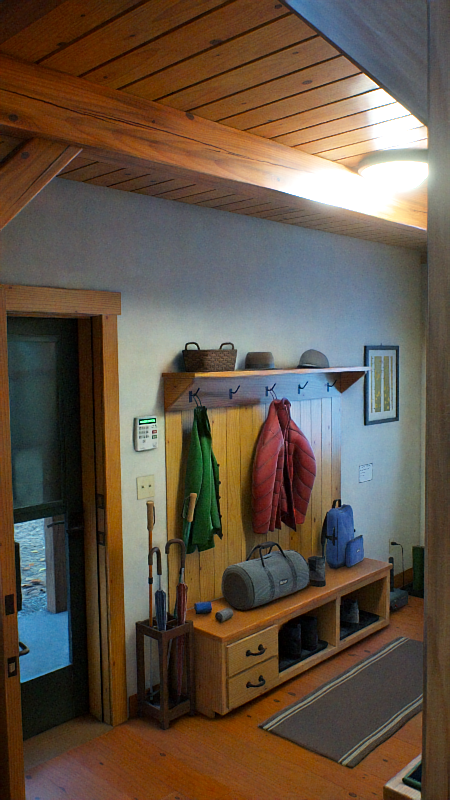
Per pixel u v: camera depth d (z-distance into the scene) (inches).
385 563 180.80
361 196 121.17
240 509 160.77
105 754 126.28
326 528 179.46
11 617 78.04
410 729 133.39
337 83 81.78
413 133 100.77
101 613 135.73
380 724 134.77
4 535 77.11
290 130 98.98
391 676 155.33
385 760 123.20
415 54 26.94
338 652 169.02
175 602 141.14
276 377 167.62
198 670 140.65
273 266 166.70
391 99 87.11
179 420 145.88
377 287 200.60
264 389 164.57
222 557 156.99
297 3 30.67
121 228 133.61
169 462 144.29
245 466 161.45
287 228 169.98
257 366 153.40
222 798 113.15
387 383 205.87
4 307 75.97
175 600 146.99
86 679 140.04
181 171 92.62
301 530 177.96
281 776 118.98
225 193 137.27
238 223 157.28
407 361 214.67
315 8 30.03
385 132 100.23
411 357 216.38
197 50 72.42
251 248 160.77
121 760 124.33
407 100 27.30
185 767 122.00
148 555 130.55
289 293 171.49
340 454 189.35
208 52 72.94
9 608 77.81
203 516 142.93
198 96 85.46
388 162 111.13
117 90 82.76
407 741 129.21
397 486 213.19
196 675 141.17
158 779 118.55
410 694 146.74
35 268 120.54
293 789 115.29
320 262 180.25
